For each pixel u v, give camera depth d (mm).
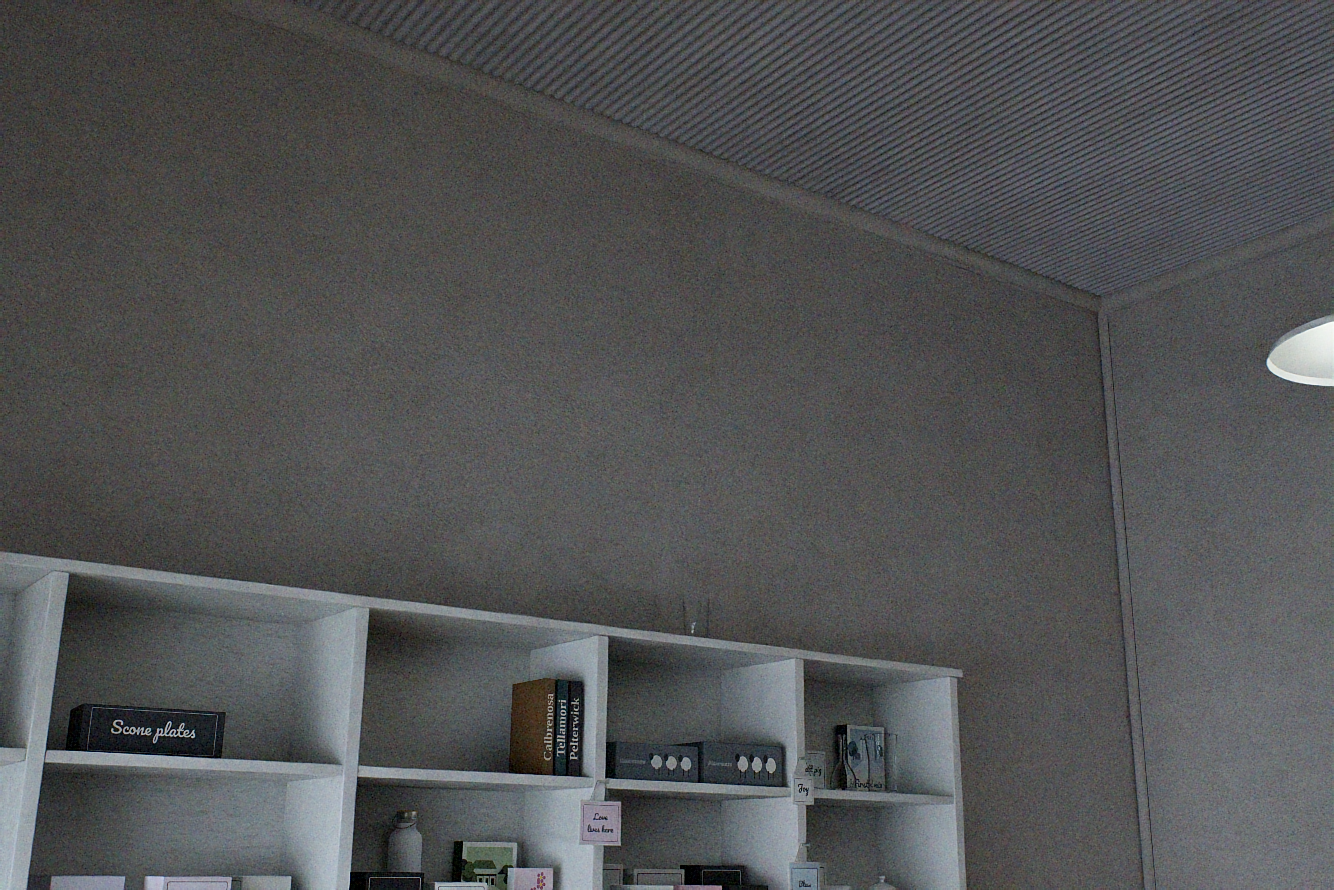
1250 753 4397
